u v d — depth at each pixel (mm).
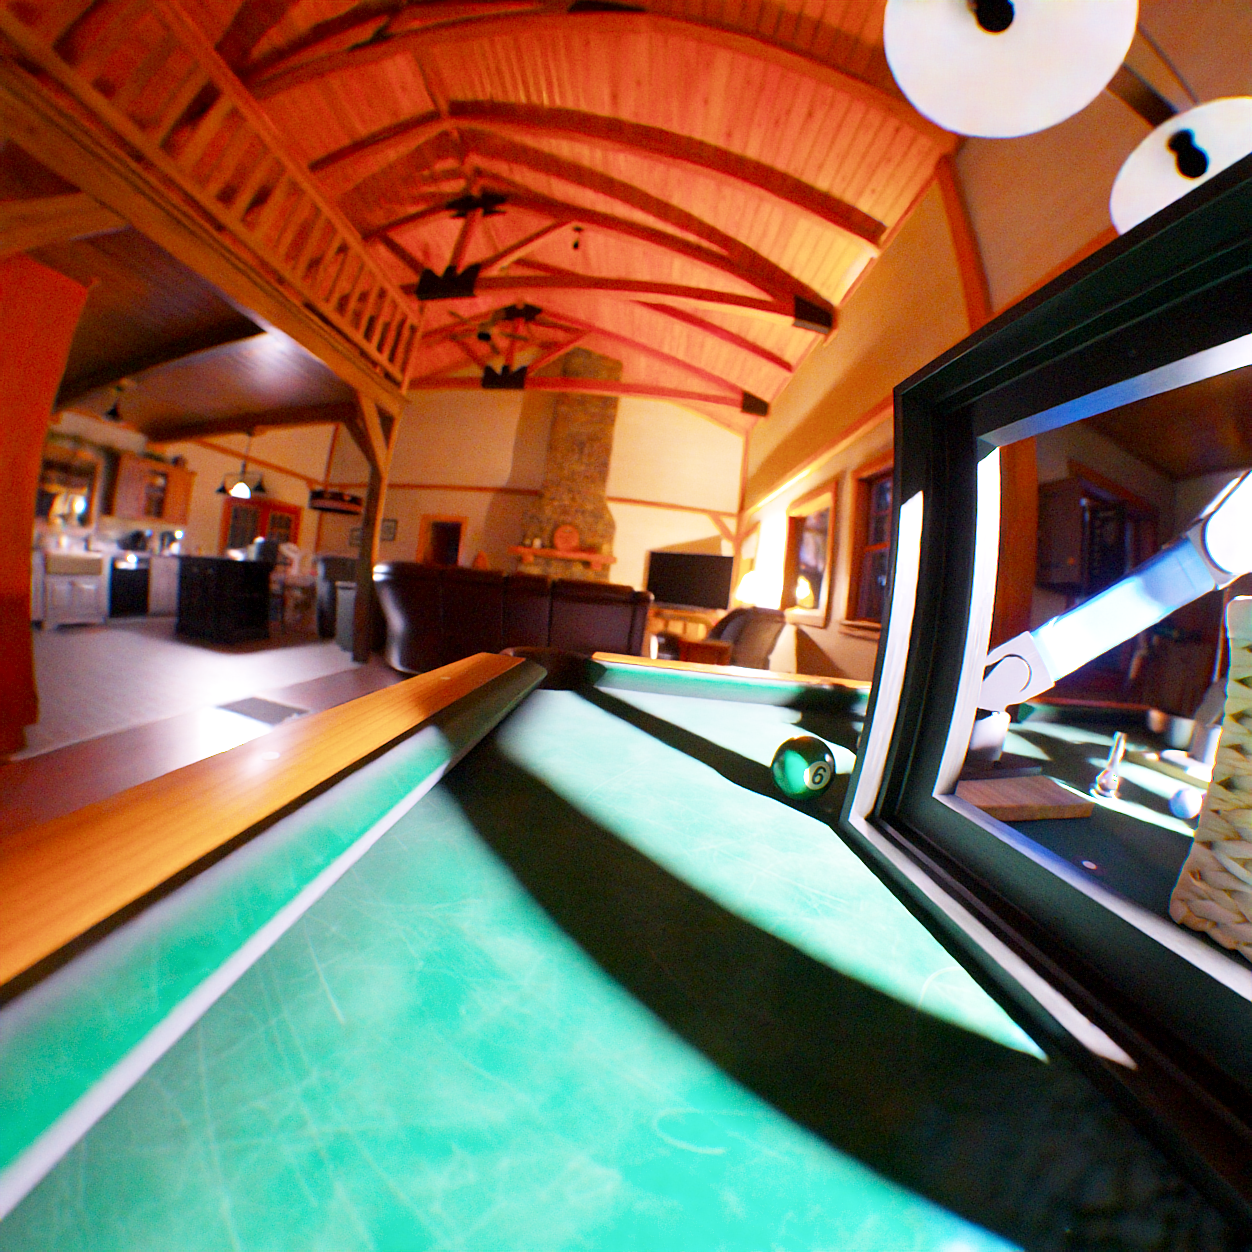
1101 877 165
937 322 1981
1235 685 101
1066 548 1398
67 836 63
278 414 3319
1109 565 1415
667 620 7223
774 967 143
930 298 2002
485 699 375
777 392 5565
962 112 251
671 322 5116
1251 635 92
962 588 229
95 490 2636
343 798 164
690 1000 126
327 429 6999
